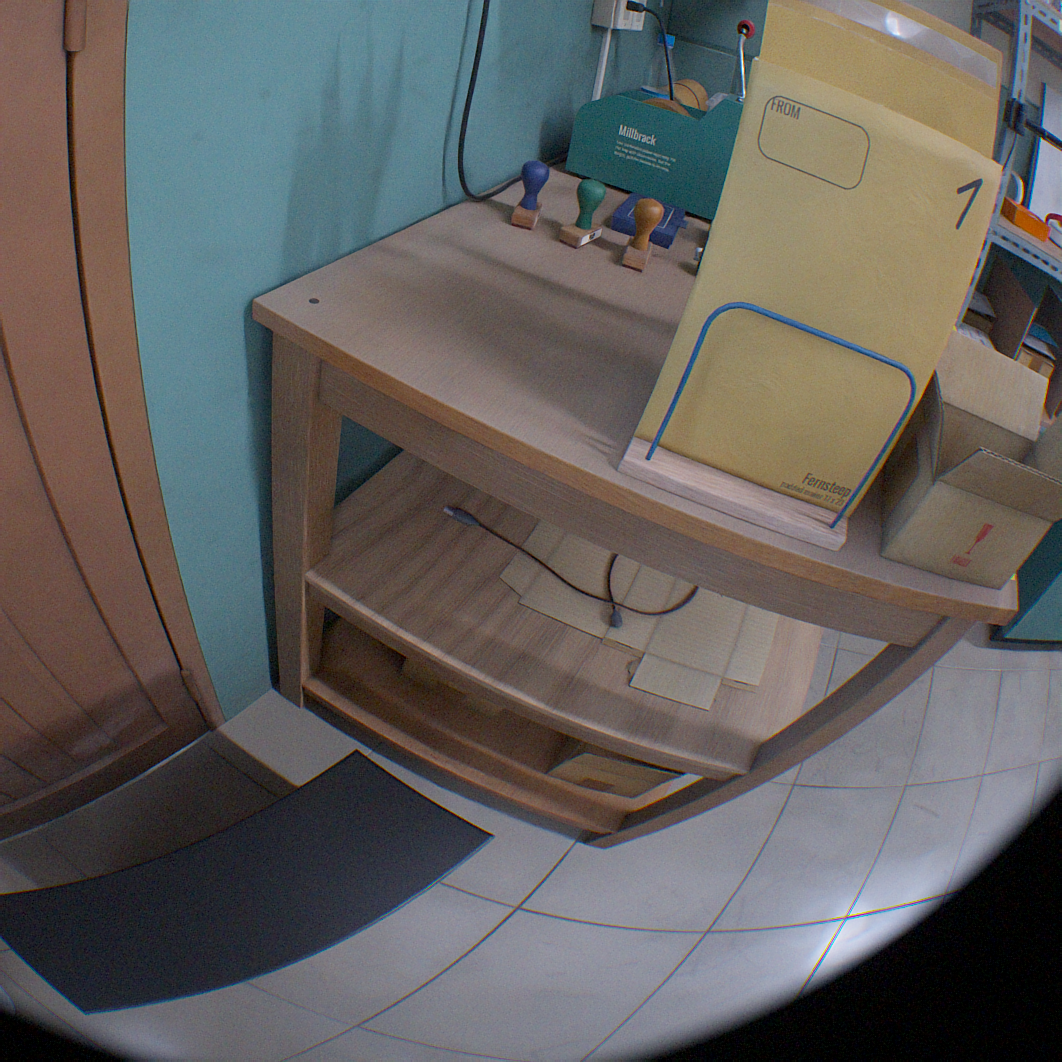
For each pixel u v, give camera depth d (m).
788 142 0.260
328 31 0.460
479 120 0.710
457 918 0.349
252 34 0.401
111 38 0.315
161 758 0.597
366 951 0.268
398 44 0.538
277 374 0.502
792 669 0.422
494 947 0.267
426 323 0.473
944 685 0.484
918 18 0.220
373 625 0.556
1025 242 0.633
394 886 0.241
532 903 0.367
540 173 0.649
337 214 0.548
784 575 0.284
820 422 0.268
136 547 0.468
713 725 0.380
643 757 0.387
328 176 0.520
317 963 0.228
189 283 0.429
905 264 0.227
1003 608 0.139
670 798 0.406
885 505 0.272
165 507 0.474
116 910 0.141
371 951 0.269
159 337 0.419
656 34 1.326
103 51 0.314
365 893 0.231
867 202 0.235
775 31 0.274
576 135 0.836
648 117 0.768
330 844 0.288
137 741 0.548
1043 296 0.815
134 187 0.364
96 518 0.410
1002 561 0.162
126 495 0.432
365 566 0.608
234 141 0.422
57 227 0.327
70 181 0.333
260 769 0.638
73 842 0.371
